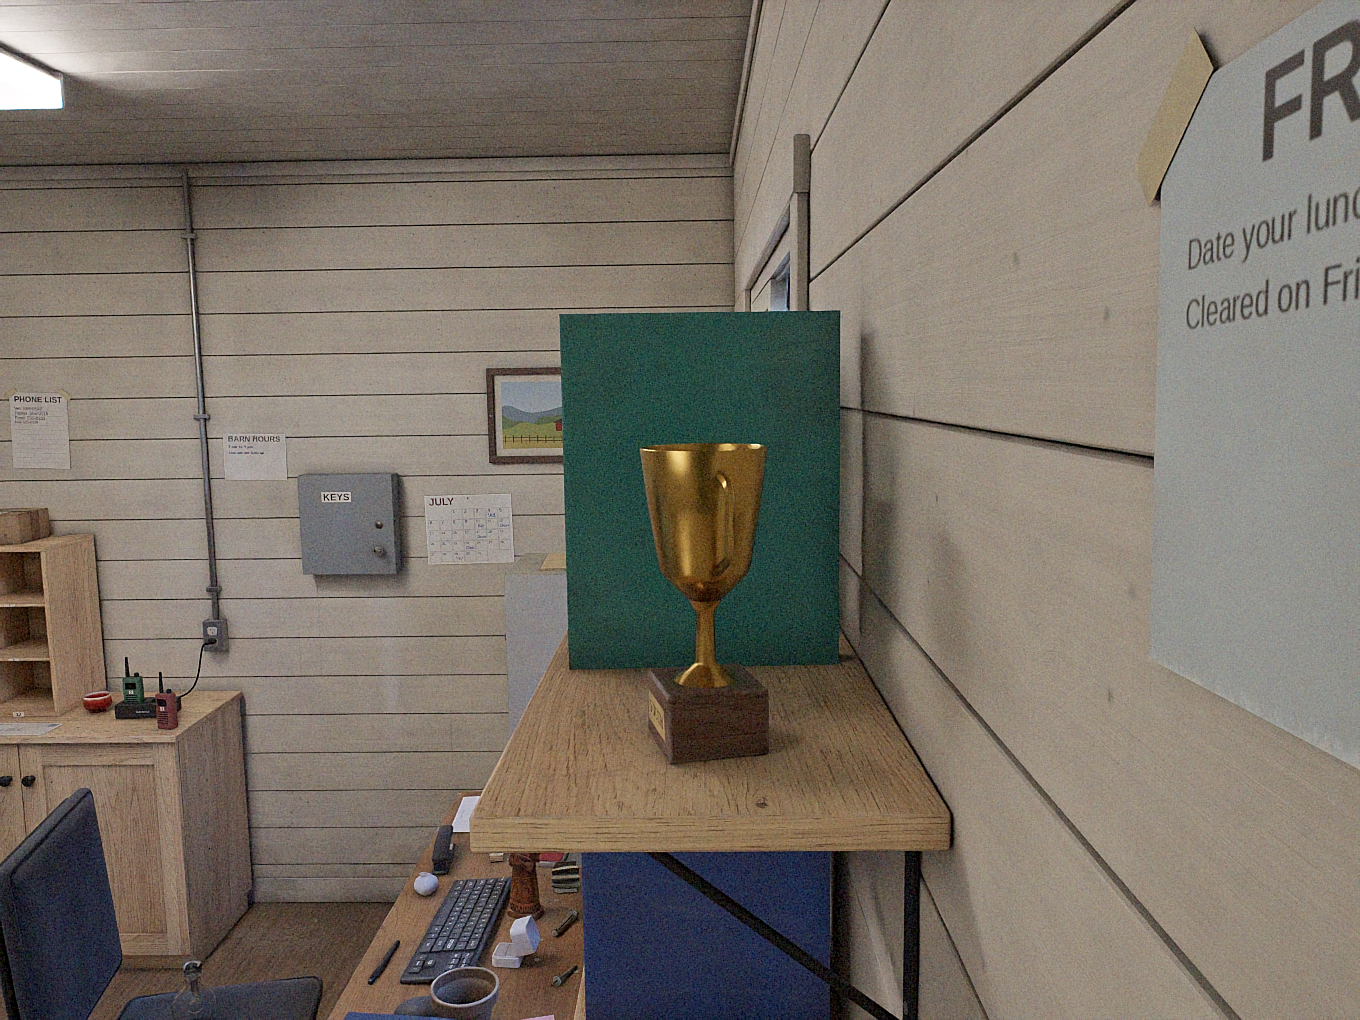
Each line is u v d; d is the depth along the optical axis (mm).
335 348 3455
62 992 2002
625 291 3416
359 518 3445
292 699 3605
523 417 3463
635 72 2469
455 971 1740
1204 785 278
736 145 3052
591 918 900
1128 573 326
